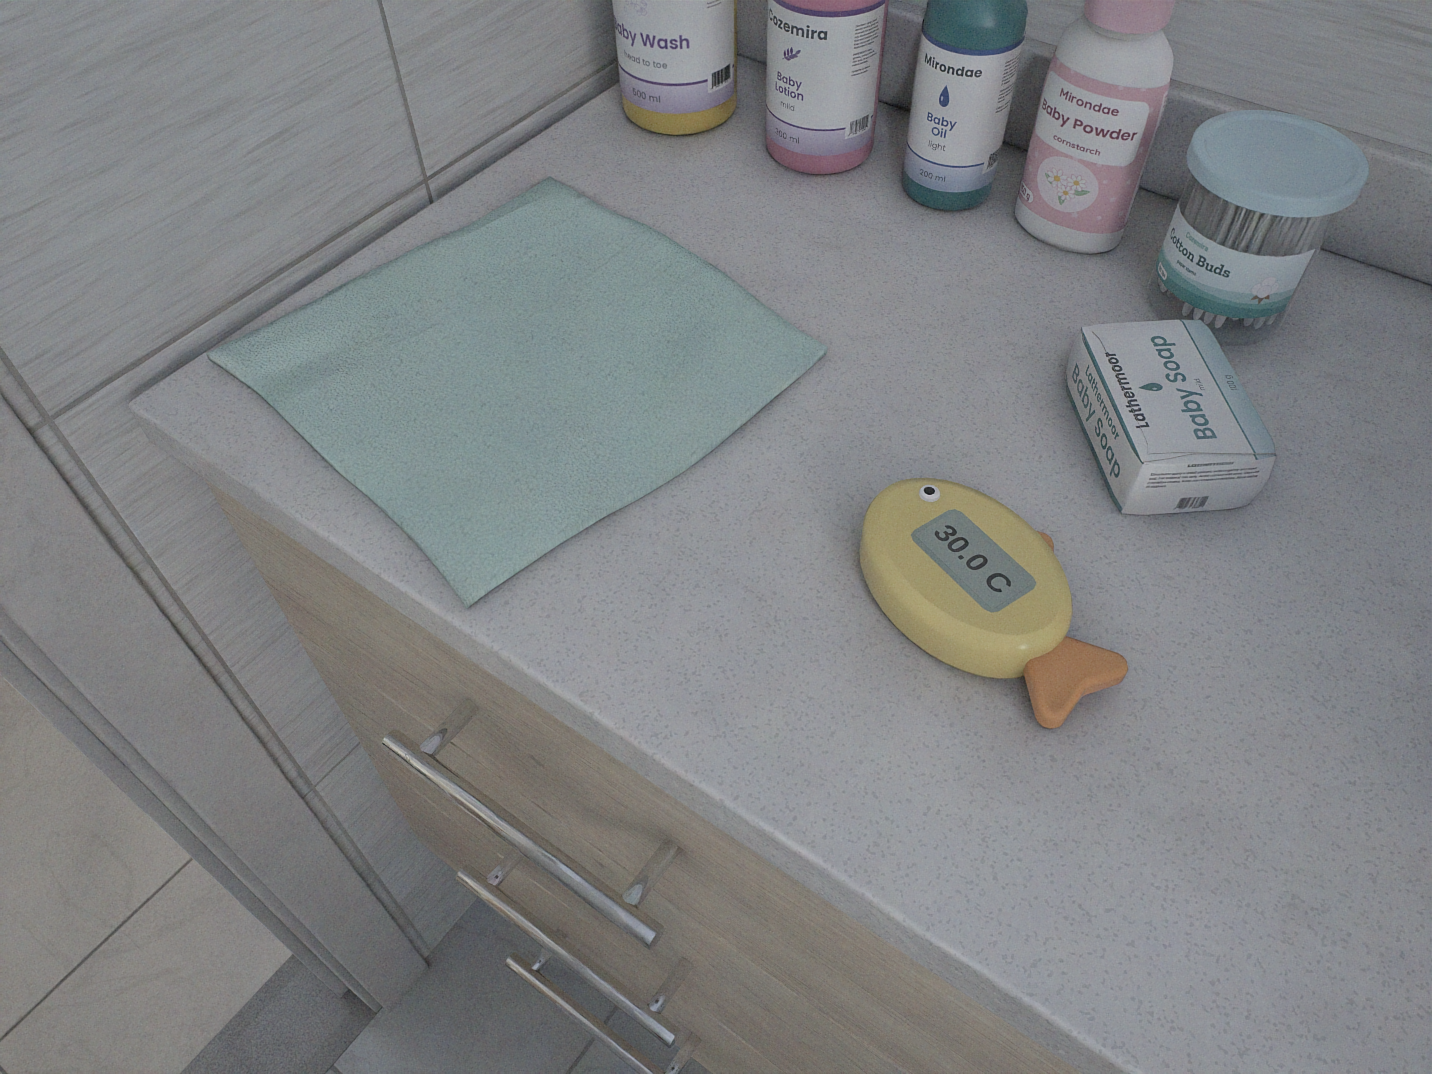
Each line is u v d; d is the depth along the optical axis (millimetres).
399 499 453
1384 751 377
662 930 452
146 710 614
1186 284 508
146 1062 1049
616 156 637
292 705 739
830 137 597
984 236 580
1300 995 325
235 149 511
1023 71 603
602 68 707
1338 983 327
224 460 477
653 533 447
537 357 514
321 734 782
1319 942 335
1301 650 405
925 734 384
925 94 551
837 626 415
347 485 466
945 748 380
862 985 447
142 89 461
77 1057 1053
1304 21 517
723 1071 775
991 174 584
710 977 604
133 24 446
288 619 653
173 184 493
